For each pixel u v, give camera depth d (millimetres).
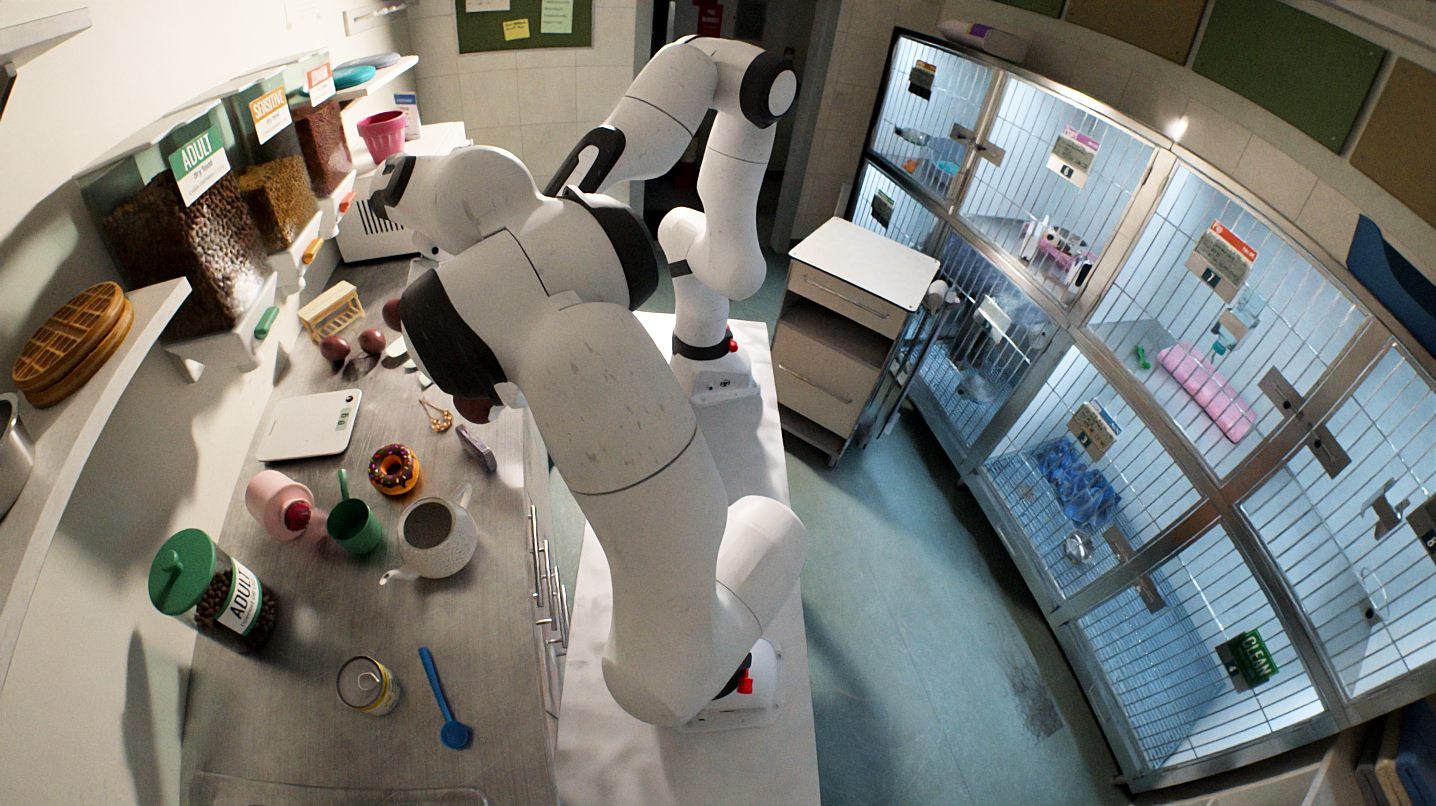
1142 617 1403
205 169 428
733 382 1077
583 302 327
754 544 426
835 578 1665
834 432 1875
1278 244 935
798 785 559
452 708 524
